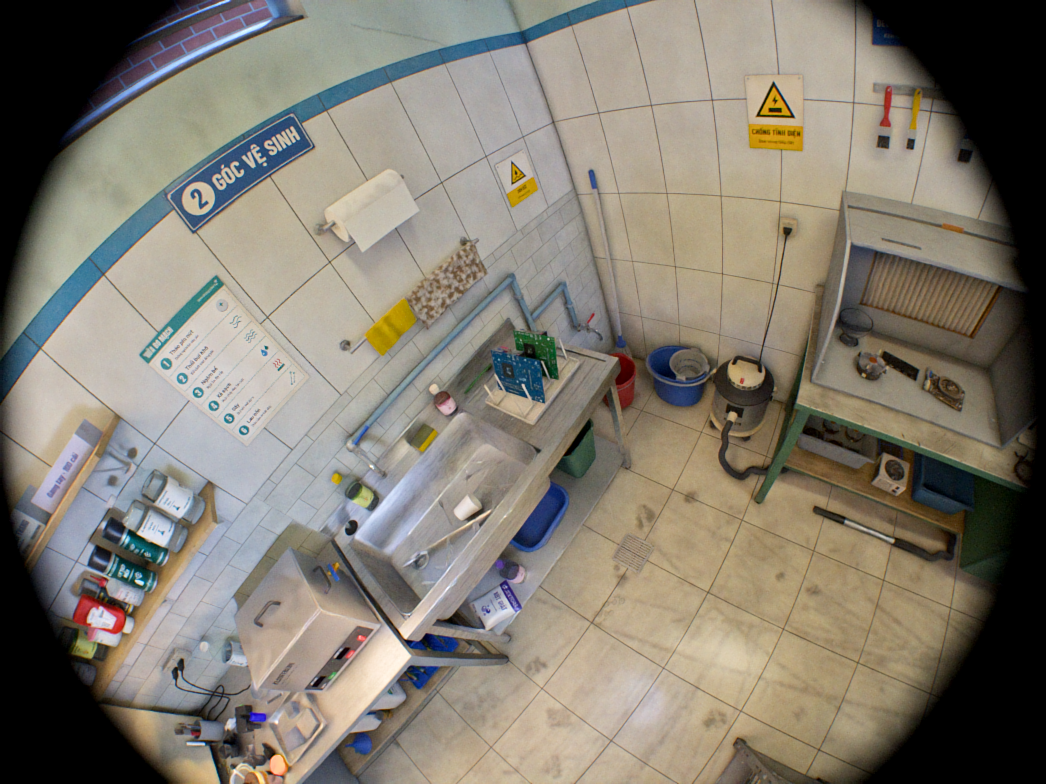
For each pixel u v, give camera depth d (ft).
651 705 3.539
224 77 1.634
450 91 3.186
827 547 3.864
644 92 3.352
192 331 2.234
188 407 2.358
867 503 3.903
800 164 2.824
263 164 2.212
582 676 4.144
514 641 4.824
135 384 1.941
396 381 4.036
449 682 4.618
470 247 3.887
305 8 1.757
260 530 3.138
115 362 1.769
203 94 1.584
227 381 2.588
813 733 2.377
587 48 3.225
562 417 3.934
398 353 3.943
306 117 2.301
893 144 1.897
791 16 1.679
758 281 4.411
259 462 3.014
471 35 3.005
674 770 2.804
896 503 3.281
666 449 6.109
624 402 6.884
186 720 2.209
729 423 4.966
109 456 1.830
